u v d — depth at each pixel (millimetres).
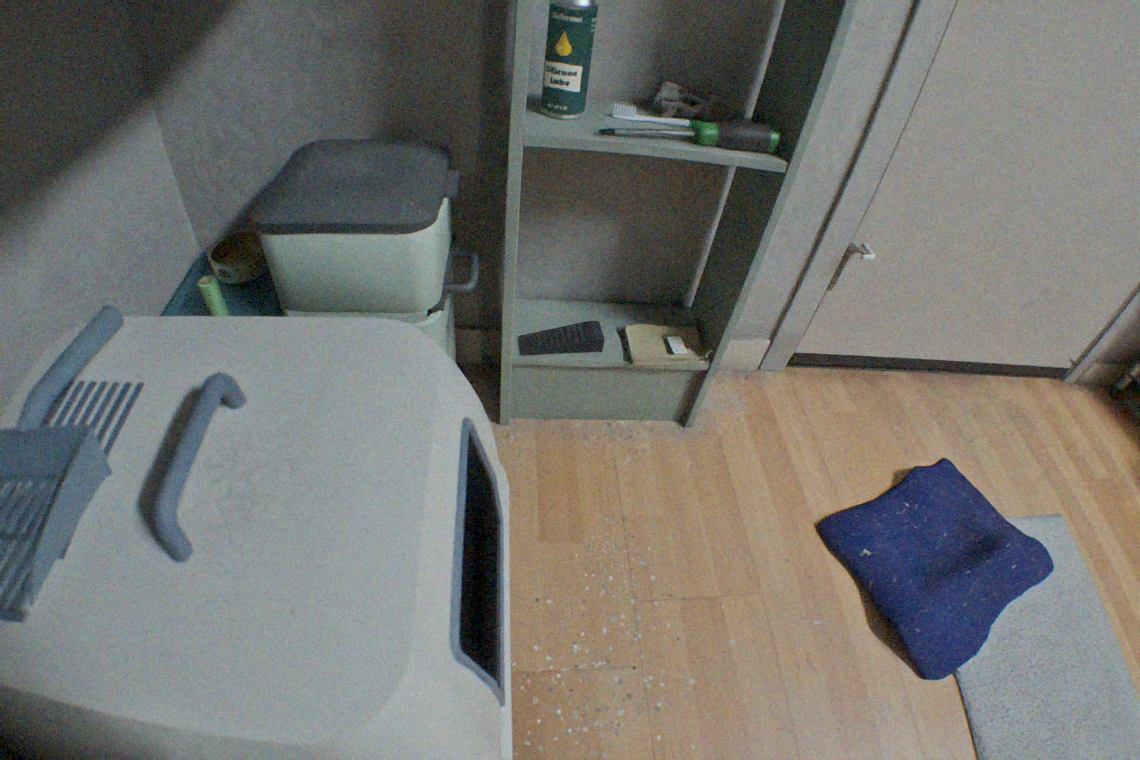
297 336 415
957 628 708
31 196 413
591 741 602
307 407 368
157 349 388
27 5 340
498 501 545
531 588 732
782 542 816
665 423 958
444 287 650
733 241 752
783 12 571
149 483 310
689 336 861
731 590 755
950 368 1125
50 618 238
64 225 471
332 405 372
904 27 590
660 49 624
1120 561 818
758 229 673
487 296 907
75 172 476
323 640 266
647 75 649
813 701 649
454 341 844
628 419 952
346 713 245
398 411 377
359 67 613
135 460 319
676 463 902
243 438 344
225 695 237
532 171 744
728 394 1022
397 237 531
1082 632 711
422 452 360
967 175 760
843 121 697
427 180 562
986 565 741
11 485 281
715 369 845
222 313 619
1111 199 778
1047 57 596
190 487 313
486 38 603
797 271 901
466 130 691
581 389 885
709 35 611
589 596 732
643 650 686
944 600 722
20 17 337
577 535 795
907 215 820
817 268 887
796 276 910
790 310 957
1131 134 671
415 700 269
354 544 306
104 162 525
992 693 647
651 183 768
